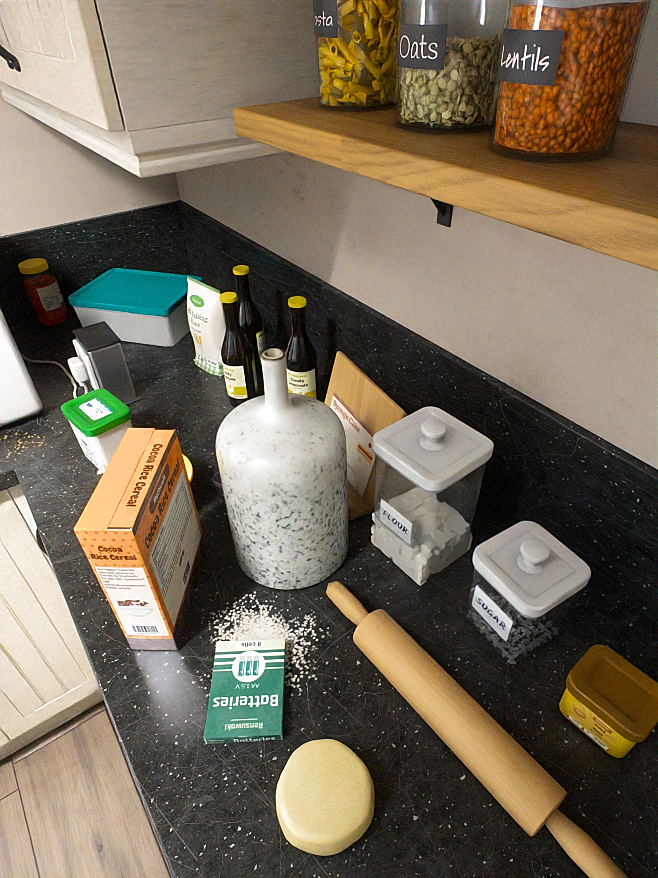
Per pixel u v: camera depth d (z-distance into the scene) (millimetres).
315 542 701
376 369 999
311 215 1006
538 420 727
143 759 589
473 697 632
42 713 1344
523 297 689
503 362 759
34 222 1323
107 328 1062
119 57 571
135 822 1328
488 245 703
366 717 617
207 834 535
